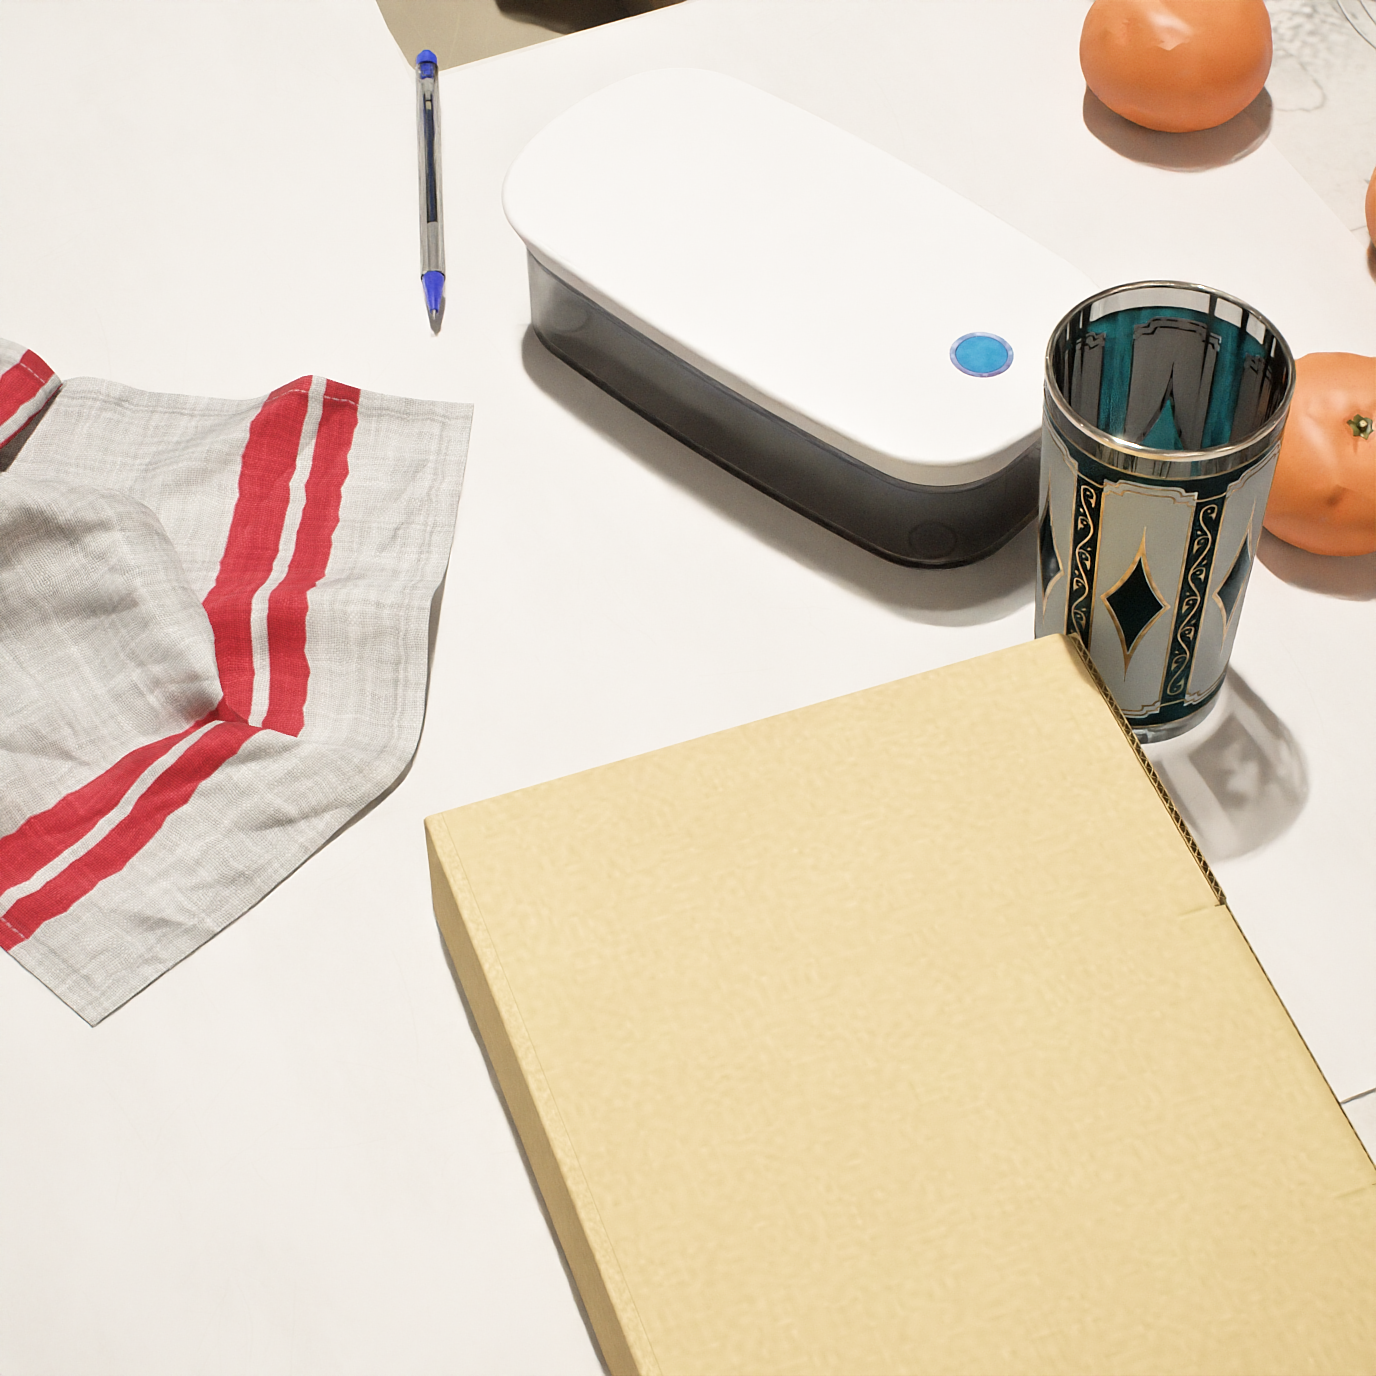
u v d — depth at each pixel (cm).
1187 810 103.5
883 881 95.9
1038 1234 88.5
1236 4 121.0
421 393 115.4
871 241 111.1
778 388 106.9
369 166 122.9
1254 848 102.6
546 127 115.0
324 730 105.7
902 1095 91.3
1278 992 99.2
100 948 100.5
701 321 108.8
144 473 112.8
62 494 106.8
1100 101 124.7
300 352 116.7
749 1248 88.3
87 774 104.7
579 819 97.4
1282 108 124.6
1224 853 102.5
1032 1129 90.6
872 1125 90.7
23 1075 97.8
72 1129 96.6
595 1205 89.2
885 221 111.7
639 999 93.4
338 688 106.7
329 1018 99.0
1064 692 100.2
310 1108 97.0
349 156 123.2
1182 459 94.5
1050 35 127.2
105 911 101.4
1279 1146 90.2
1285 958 100.0
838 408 106.3
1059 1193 89.3
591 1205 89.2
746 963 94.1
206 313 118.0
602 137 114.6
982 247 110.9
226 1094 97.3
